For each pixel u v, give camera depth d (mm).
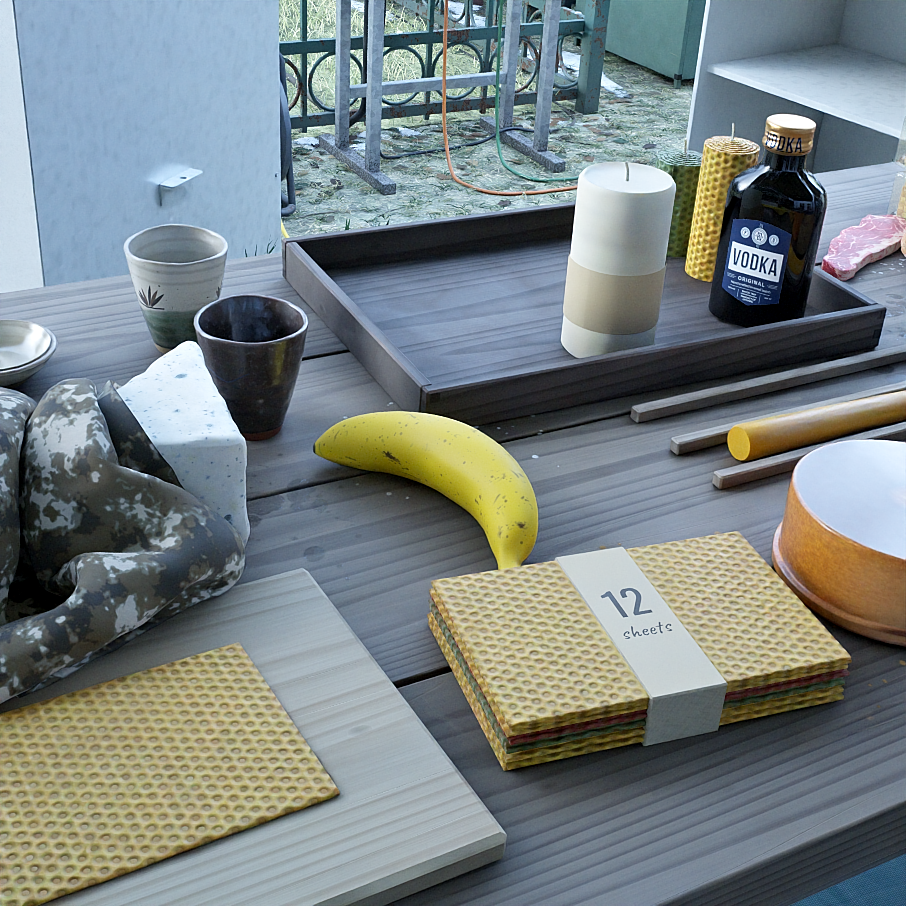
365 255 971
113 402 633
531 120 3966
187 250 853
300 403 804
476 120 3936
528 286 958
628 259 819
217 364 728
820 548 638
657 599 613
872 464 685
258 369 727
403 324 893
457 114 3953
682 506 730
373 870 485
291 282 942
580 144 3771
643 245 817
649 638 588
